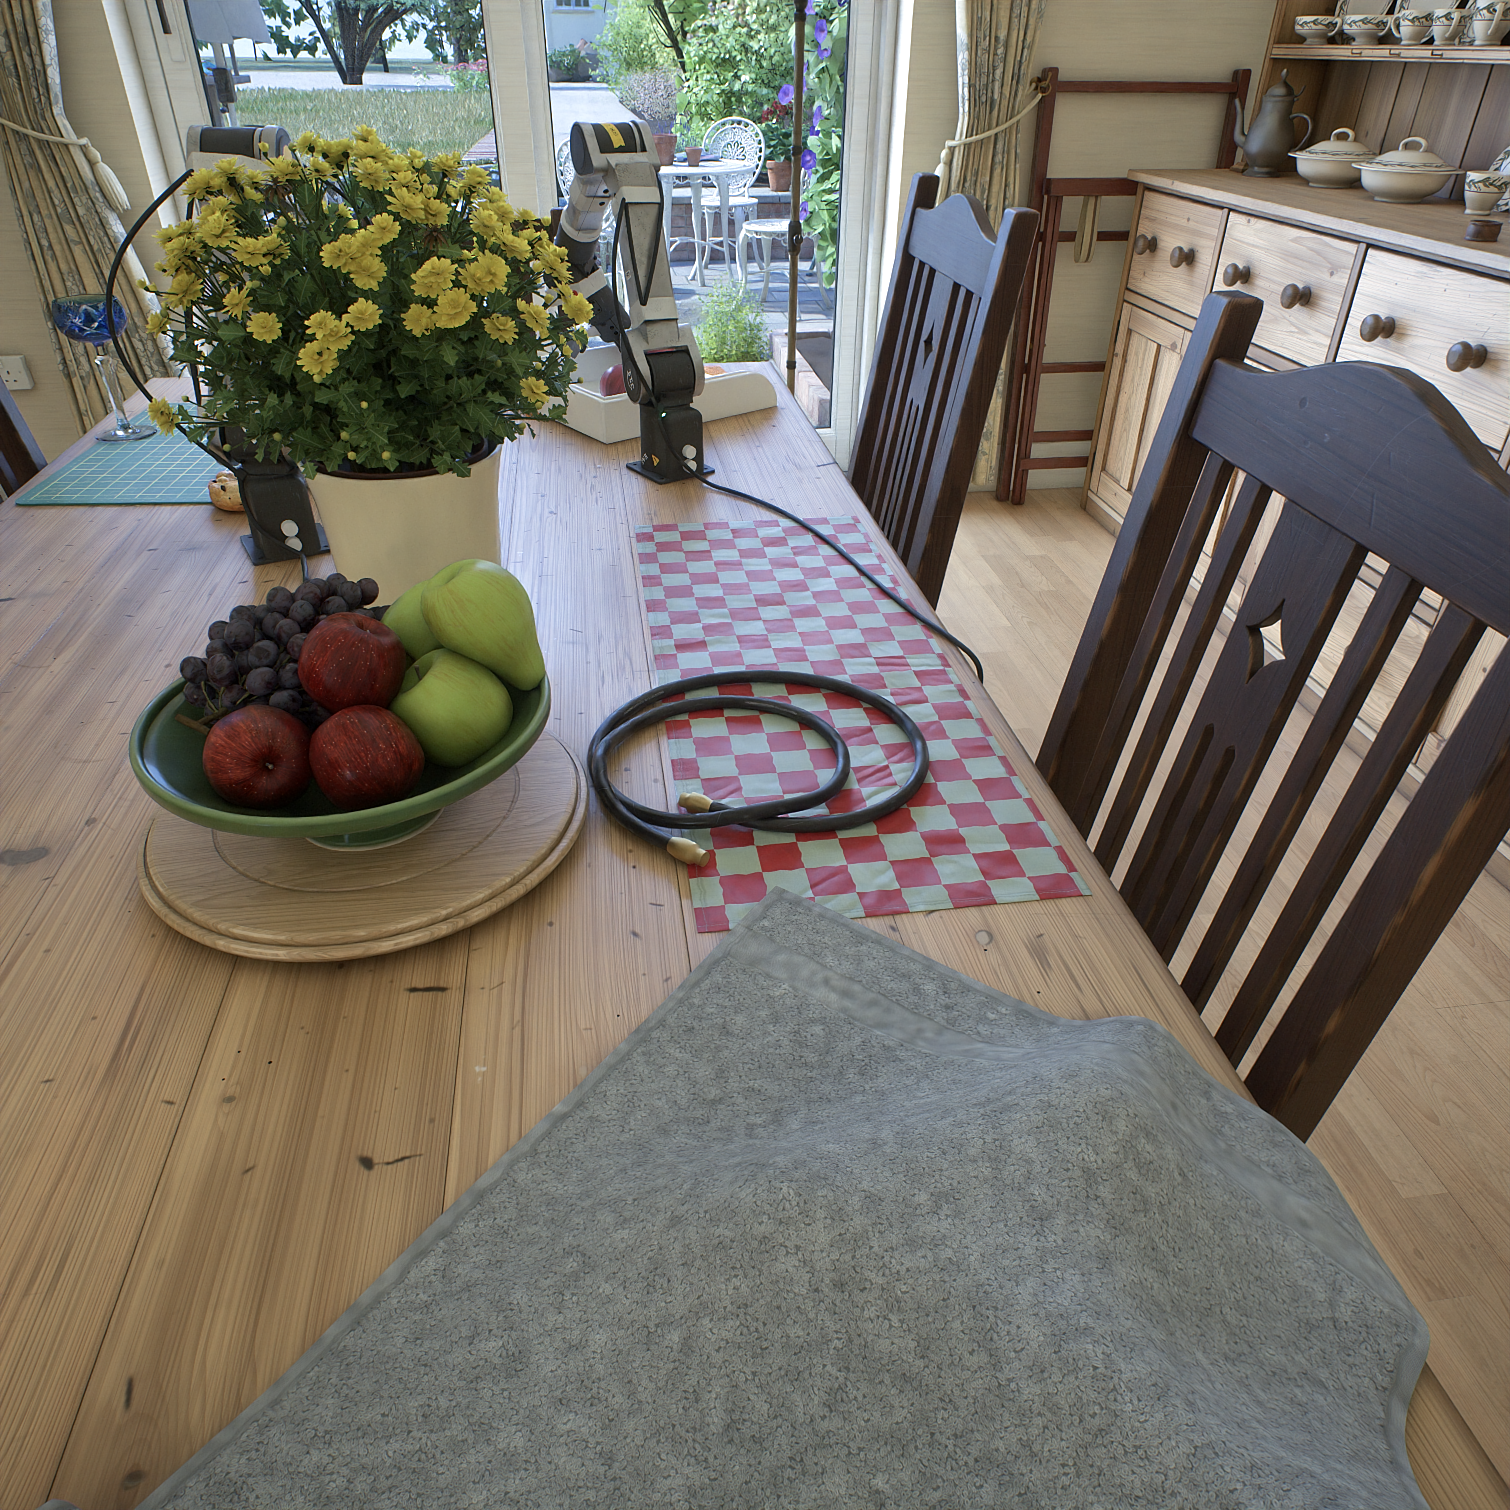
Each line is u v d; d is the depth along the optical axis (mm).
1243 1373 446
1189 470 843
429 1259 519
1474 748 554
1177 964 1780
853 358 3586
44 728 919
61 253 2787
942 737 921
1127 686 897
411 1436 442
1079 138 3119
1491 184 2207
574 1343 473
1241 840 2060
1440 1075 1593
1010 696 2506
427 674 711
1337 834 659
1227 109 3122
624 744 908
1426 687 599
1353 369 658
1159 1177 500
